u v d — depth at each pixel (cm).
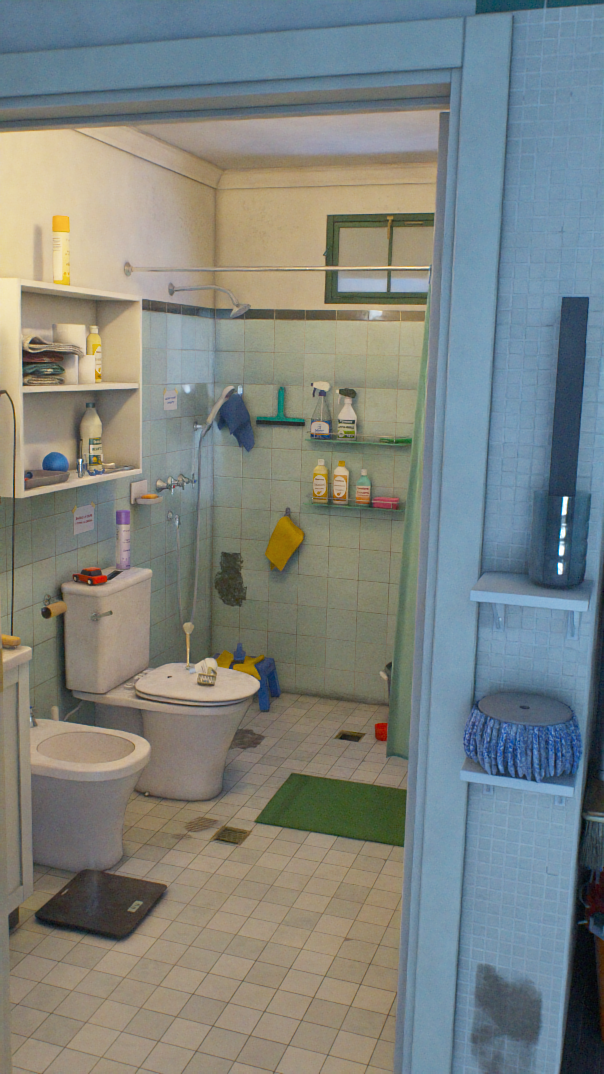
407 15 149.0
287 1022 255.5
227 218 480.4
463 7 146.3
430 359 171.6
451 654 160.0
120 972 274.3
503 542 156.3
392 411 469.0
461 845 164.4
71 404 370.7
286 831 358.8
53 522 368.7
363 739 448.0
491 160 146.8
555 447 143.6
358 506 481.3
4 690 273.1
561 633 155.6
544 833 161.3
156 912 304.4
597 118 142.9
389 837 354.8
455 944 167.4
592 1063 177.1
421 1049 172.4
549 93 144.4
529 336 150.4
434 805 164.9
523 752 142.8
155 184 422.0
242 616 509.7
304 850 345.3
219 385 494.7
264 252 477.1
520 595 141.7
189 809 374.2
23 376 316.2
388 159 436.1
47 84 167.4
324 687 501.2
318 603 495.4
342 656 495.6
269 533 498.1
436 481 158.0
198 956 282.6
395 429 469.8
